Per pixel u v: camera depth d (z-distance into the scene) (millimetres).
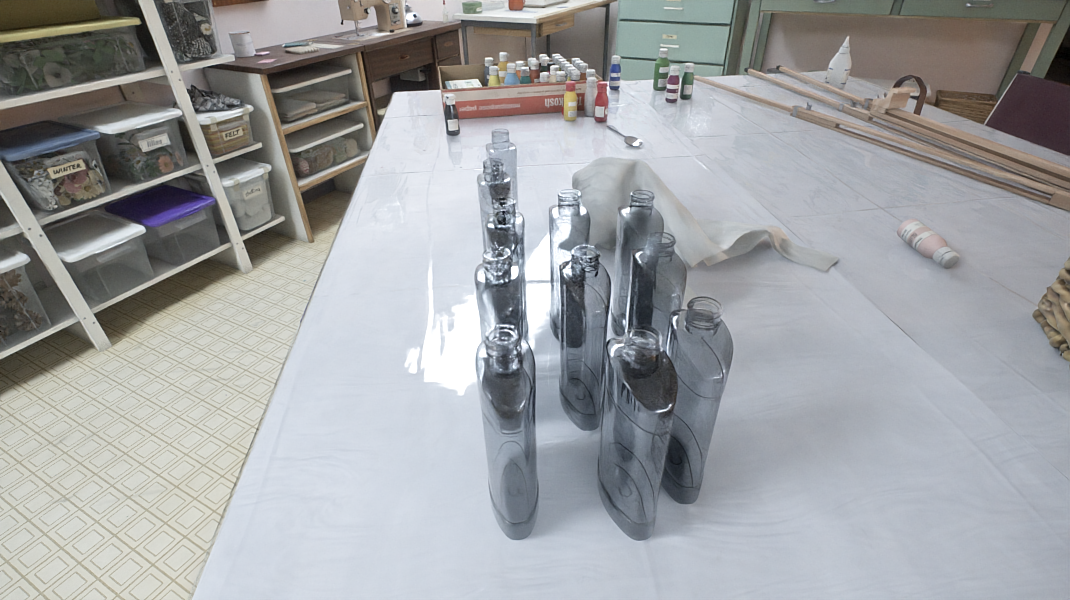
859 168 1139
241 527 475
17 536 1291
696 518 473
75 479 1425
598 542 457
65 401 1668
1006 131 1488
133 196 2097
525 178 1132
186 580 1194
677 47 3818
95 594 1172
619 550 450
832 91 1622
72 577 1205
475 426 567
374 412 586
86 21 1700
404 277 816
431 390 613
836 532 460
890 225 922
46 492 1393
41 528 1307
